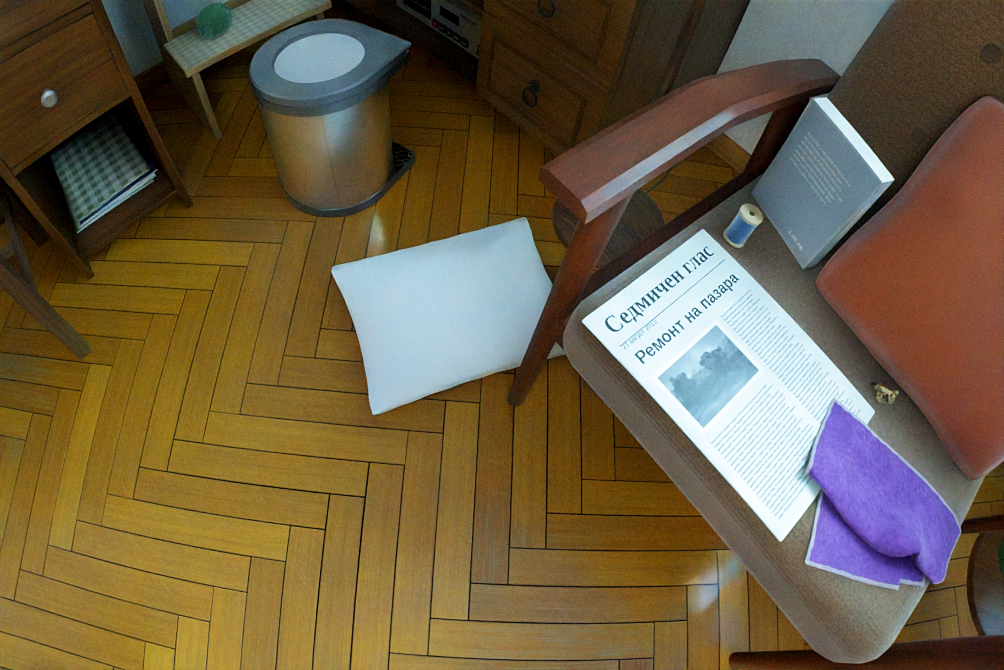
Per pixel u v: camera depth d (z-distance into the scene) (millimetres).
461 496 891
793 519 491
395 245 1091
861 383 568
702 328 575
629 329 566
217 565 799
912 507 501
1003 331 447
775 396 548
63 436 851
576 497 906
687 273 604
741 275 611
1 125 624
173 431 886
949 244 472
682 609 836
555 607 826
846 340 592
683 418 527
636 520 897
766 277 618
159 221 1073
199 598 771
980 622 647
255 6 1087
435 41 1204
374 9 1253
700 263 612
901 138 575
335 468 891
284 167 1006
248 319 993
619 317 571
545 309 703
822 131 527
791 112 687
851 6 806
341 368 968
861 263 555
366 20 1431
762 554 513
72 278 995
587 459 937
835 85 641
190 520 824
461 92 1309
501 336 923
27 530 766
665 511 907
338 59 887
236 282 1024
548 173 450
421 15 1212
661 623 824
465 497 891
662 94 831
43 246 1023
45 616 707
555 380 995
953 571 880
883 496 506
